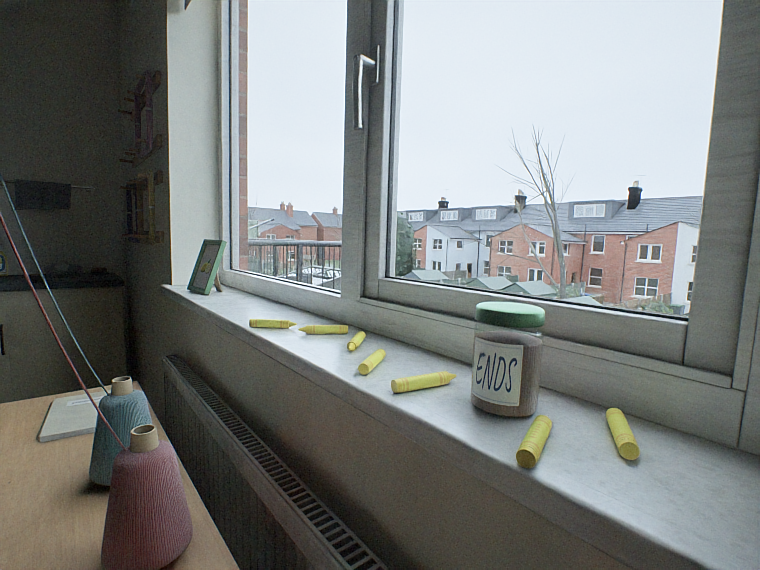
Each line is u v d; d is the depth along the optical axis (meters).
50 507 0.576
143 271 1.824
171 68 1.298
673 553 0.233
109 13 2.118
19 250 1.992
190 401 0.941
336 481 0.584
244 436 0.729
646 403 0.407
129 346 2.336
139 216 1.608
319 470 0.622
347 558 0.456
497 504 0.365
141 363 2.001
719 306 0.367
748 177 0.347
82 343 1.843
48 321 0.408
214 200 1.430
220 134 1.389
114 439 0.611
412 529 0.458
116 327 1.924
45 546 0.504
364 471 0.527
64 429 0.783
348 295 0.820
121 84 2.142
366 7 0.731
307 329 0.731
